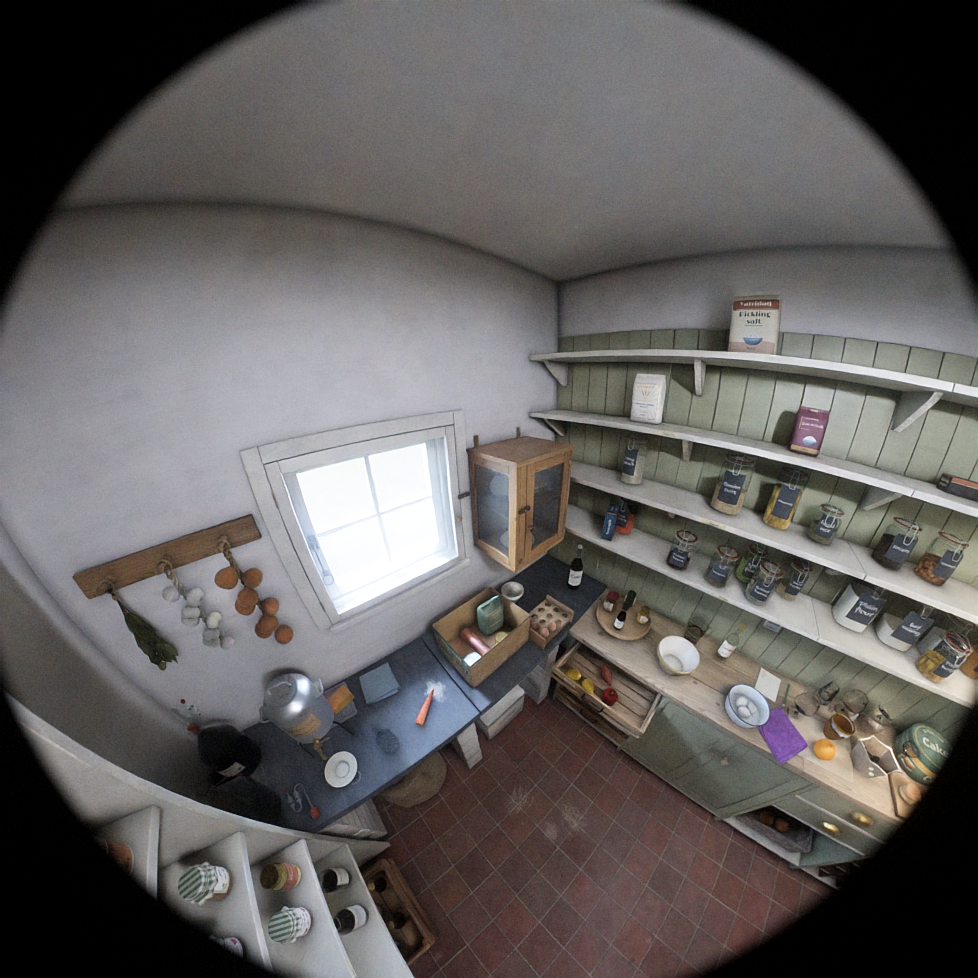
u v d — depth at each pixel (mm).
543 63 158
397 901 526
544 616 1232
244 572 575
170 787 297
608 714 966
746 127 175
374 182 402
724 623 959
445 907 526
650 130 248
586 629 1200
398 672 1005
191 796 336
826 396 514
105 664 315
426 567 1192
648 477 1121
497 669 1030
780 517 639
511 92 211
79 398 244
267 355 522
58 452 229
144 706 375
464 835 835
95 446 290
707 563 935
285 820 425
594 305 1051
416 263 689
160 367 357
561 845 769
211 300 387
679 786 865
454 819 908
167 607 459
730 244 541
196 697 525
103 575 323
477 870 683
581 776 1088
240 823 257
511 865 701
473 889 603
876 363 370
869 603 428
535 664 1057
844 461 492
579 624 1234
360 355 688
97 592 284
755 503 784
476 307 892
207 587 538
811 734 492
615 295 962
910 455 346
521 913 504
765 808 620
